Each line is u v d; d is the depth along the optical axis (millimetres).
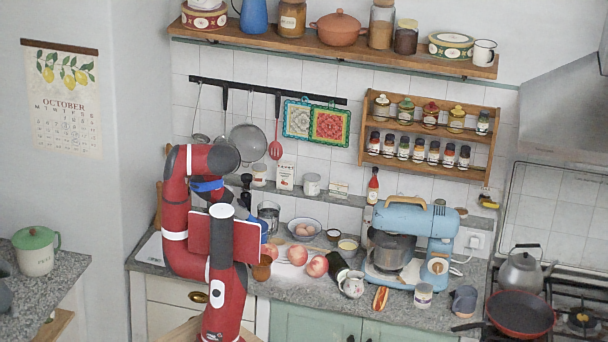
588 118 2994
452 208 3439
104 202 3472
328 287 3492
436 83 3496
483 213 3707
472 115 3519
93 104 3270
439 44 3283
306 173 3810
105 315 3747
